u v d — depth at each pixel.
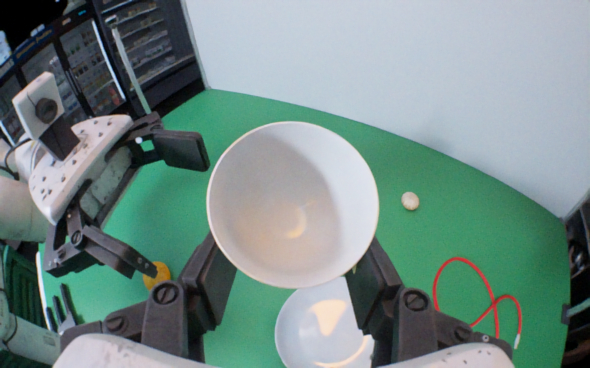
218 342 0.299
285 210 0.125
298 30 0.572
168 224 0.486
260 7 0.568
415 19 0.357
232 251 0.073
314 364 0.258
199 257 0.066
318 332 0.298
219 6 0.636
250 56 0.756
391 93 0.549
